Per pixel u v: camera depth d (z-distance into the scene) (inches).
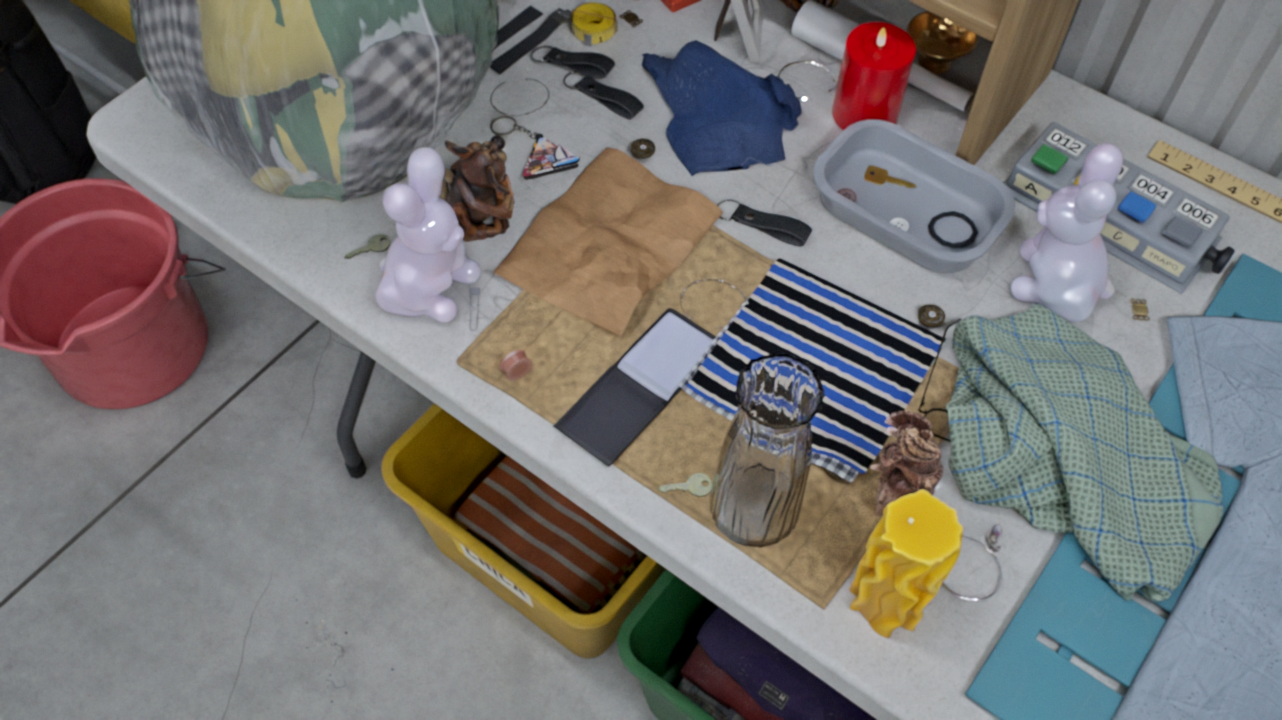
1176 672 39.48
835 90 54.44
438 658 69.94
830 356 46.37
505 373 45.91
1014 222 50.41
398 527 74.38
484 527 70.44
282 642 70.35
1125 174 49.76
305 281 48.36
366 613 71.36
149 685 68.90
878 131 51.29
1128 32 53.23
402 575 72.68
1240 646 39.95
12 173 84.24
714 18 56.91
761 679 62.88
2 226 73.94
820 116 53.56
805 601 41.27
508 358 45.03
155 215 76.40
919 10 57.37
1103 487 41.59
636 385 45.57
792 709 62.00
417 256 45.01
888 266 49.09
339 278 48.46
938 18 55.00
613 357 46.35
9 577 72.34
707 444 44.34
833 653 40.29
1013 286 47.79
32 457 76.72
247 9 42.21
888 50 50.38
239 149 47.45
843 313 47.48
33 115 81.78
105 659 69.69
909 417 38.48
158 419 78.32
